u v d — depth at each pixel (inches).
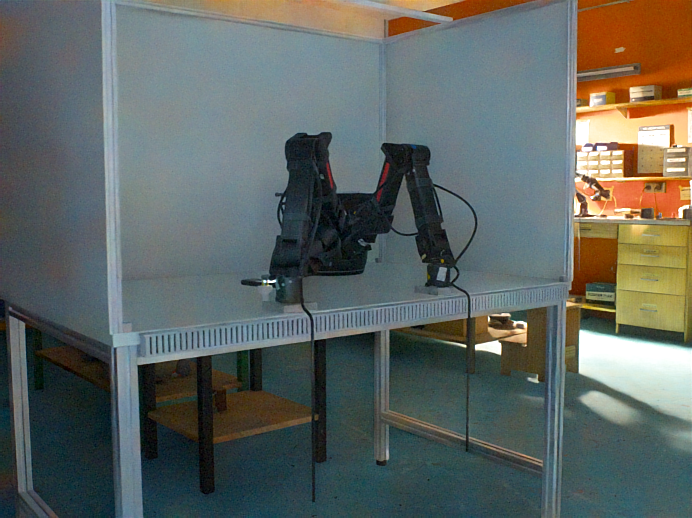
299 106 106.13
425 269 105.12
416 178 80.25
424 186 80.48
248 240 102.58
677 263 212.01
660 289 216.42
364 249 94.70
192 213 97.29
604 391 160.99
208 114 97.72
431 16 100.31
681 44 230.42
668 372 177.63
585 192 260.02
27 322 76.43
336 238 77.78
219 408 119.21
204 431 105.30
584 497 104.19
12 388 83.13
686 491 105.60
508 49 95.54
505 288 83.27
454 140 103.88
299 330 65.02
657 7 235.62
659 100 229.07
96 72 55.44
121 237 91.75
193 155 96.83
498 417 142.80
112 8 54.53
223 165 99.53
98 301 57.57
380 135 114.99
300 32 105.41
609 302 237.86
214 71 97.82
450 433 105.46
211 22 97.08
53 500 103.56
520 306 85.08
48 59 64.49
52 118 64.33
